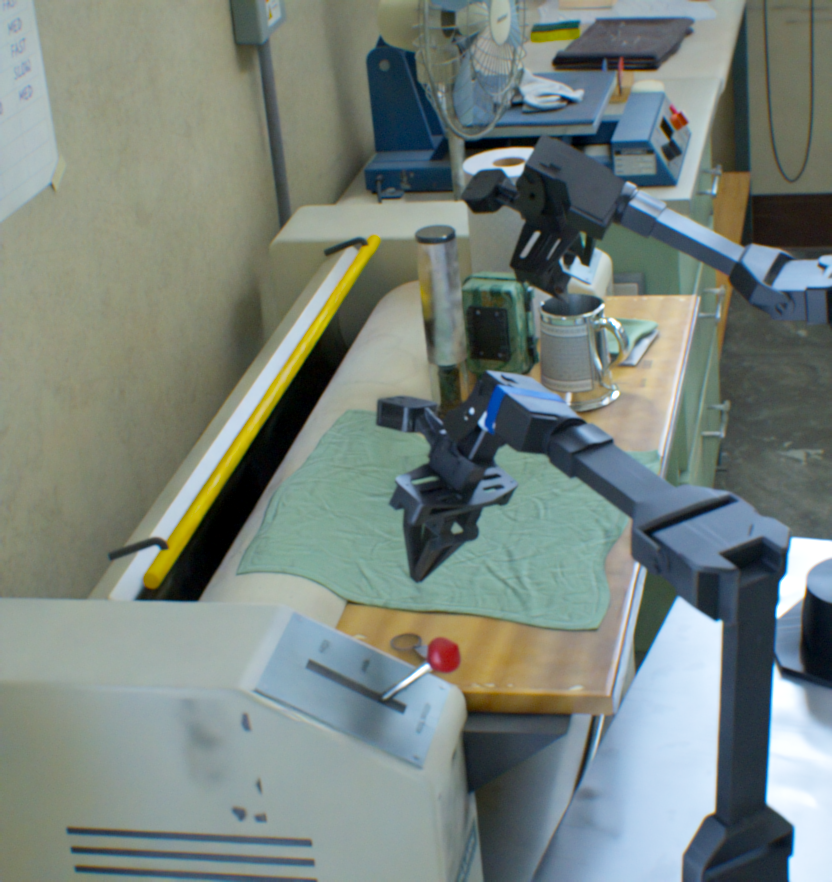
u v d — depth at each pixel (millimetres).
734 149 5434
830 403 4569
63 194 2298
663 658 2242
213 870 1820
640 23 4275
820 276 2057
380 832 1760
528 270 2178
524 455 2318
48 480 2259
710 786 2010
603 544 2101
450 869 1796
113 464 2453
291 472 2268
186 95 2711
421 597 2036
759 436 4447
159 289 2610
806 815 1949
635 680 2206
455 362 2394
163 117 2623
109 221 2438
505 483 1892
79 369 2347
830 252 5471
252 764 1758
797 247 5509
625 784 2028
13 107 2159
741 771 1614
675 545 1547
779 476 4256
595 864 1913
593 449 1695
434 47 2829
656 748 2081
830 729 2081
